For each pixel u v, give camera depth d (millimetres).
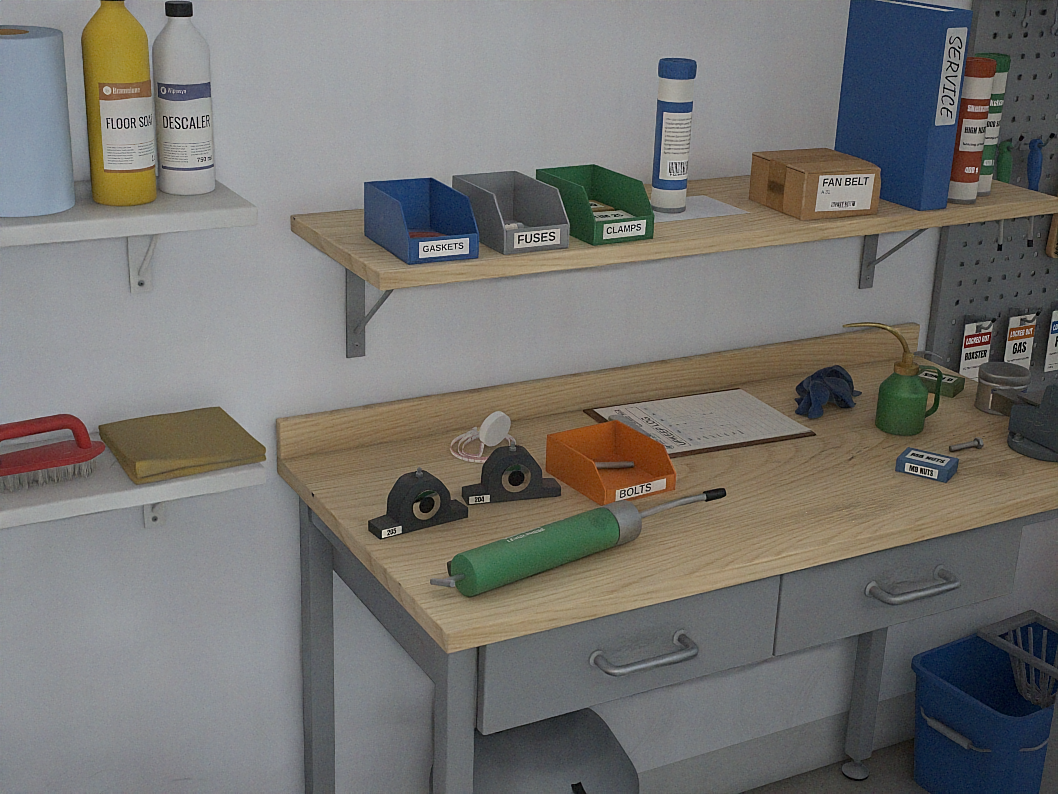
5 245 1778
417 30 2177
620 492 2153
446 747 1914
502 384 2439
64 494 1935
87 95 1851
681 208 2259
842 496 2213
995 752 2882
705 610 2025
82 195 1935
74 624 2221
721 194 2393
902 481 2273
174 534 2251
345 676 2484
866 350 2779
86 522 2178
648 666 1941
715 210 2284
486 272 1976
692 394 2588
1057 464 2358
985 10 2652
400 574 1931
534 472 2150
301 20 2090
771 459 2336
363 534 2037
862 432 2458
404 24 2164
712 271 2578
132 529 2216
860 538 2086
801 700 3040
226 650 2359
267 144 2124
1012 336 2915
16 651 2191
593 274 2462
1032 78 2759
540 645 1906
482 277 1976
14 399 2069
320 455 2289
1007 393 2469
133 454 2010
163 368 2158
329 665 2378
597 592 1904
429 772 2636
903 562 2185
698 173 2497
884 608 2197
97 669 2263
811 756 3110
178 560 2269
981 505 2200
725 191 2414
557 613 1867
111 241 2063
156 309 2125
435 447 2335
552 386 2465
